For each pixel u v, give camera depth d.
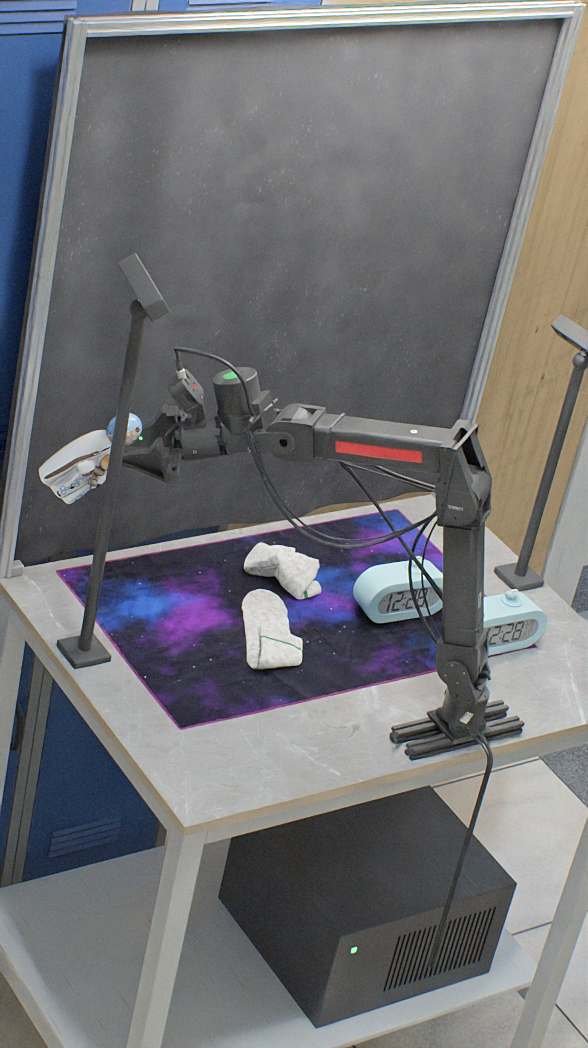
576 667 3.357
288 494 3.531
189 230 3.137
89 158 2.974
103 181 3.013
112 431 3.039
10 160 3.000
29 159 3.016
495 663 3.327
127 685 3.118
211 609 3.309
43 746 3.685
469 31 3.200
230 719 3.095
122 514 3.371
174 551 3.423
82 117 2.929
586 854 3.484
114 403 3.244
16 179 3.023
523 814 4.398
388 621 3.362
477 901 3.520
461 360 3.576
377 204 3.296
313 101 3.124
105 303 3.136
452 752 3.124
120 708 3.071
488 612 3.304
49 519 3.305
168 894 2.979
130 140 2.998
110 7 2.949
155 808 2.973
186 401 2.998
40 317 3.048
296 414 3.000
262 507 3.521
